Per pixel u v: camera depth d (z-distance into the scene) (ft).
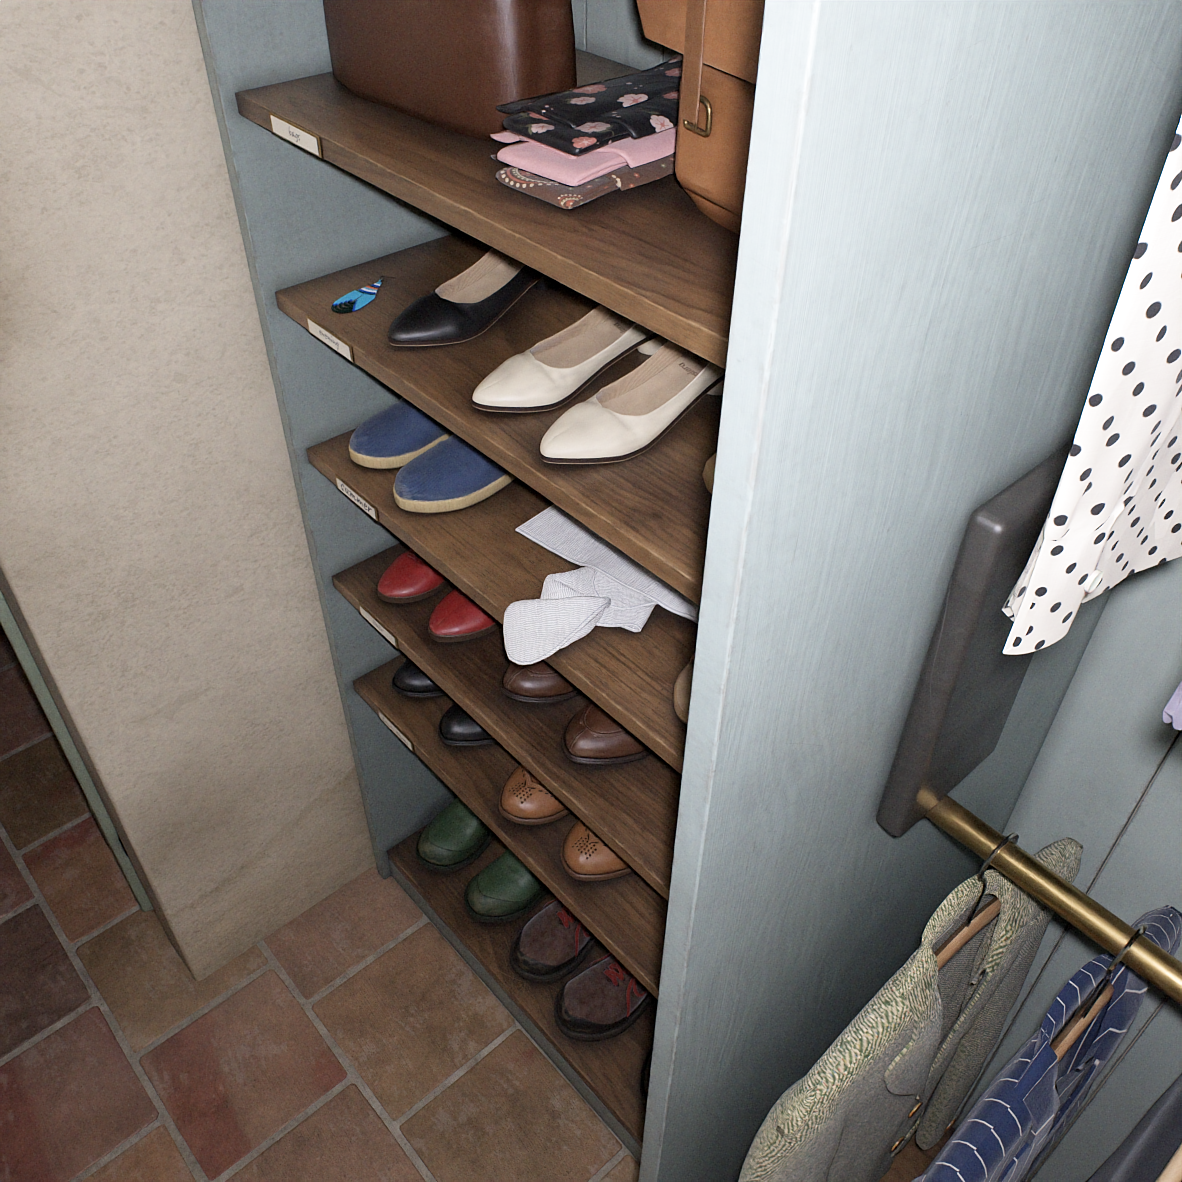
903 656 2.250
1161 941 3.090
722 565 1.589
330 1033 5.789
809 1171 3.110
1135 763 3.474
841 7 1.091
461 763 4.991
